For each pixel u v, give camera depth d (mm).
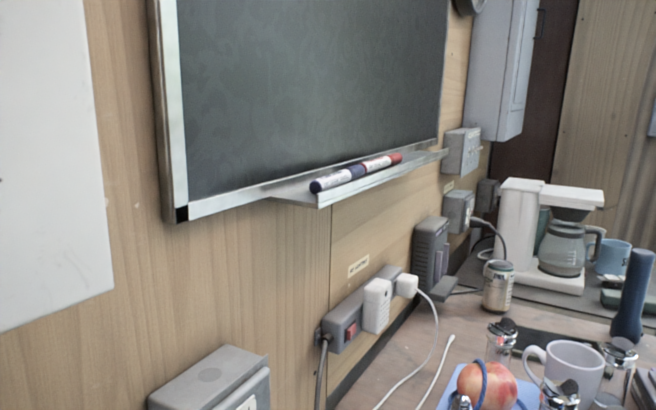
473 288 1232
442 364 870
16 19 153
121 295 352
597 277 1318
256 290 509
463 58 1152
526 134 1873
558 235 1215
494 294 1066
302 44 491
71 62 170
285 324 577
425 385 810
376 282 705
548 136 1834
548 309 1150
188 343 426
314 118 536
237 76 409
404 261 981
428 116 925
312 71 517
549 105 1808
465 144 1080
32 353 299
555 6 1726
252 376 426
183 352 422
